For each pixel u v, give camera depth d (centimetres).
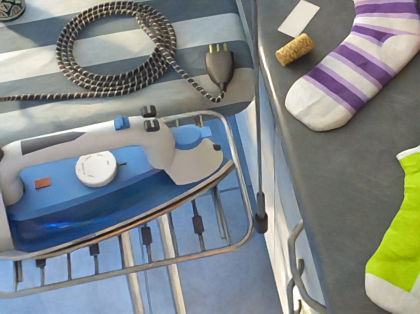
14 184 87.7
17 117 103.3
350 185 90.4
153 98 104.8
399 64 99.7
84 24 111.7
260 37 103.6
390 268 83.5
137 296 144.8
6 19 112.2
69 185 90.8
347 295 82.8
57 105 104.3
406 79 99.0
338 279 83.8
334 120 94.8
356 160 92.3
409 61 100.7
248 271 179.7
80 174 90.4
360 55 100.2
